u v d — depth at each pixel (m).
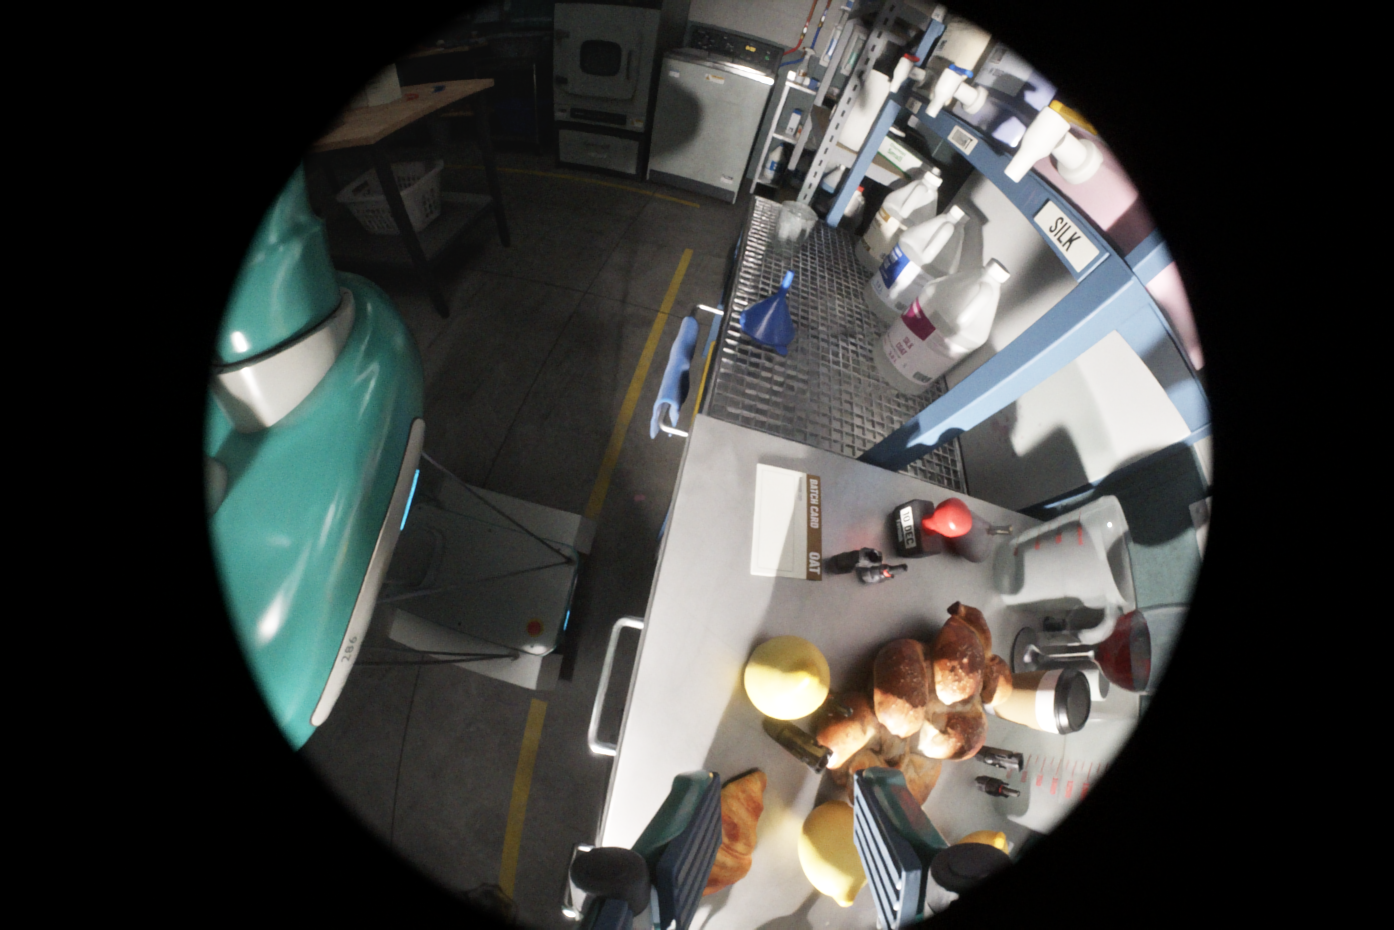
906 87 0.511
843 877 0.135
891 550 0.322
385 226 1.026
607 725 0.863
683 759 0.210
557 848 0.653
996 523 0.375
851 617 0.284
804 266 0.771
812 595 0.285
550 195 1.858
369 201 0.884
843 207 0.828
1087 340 0.181
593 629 0.974
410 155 1.893
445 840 0.564
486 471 1.092
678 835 0.051
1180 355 0.146
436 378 1.182
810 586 0.289
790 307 0.669
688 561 0.275
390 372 0.218
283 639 0.119
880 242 0.758
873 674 0.258
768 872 0.176
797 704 0.184
